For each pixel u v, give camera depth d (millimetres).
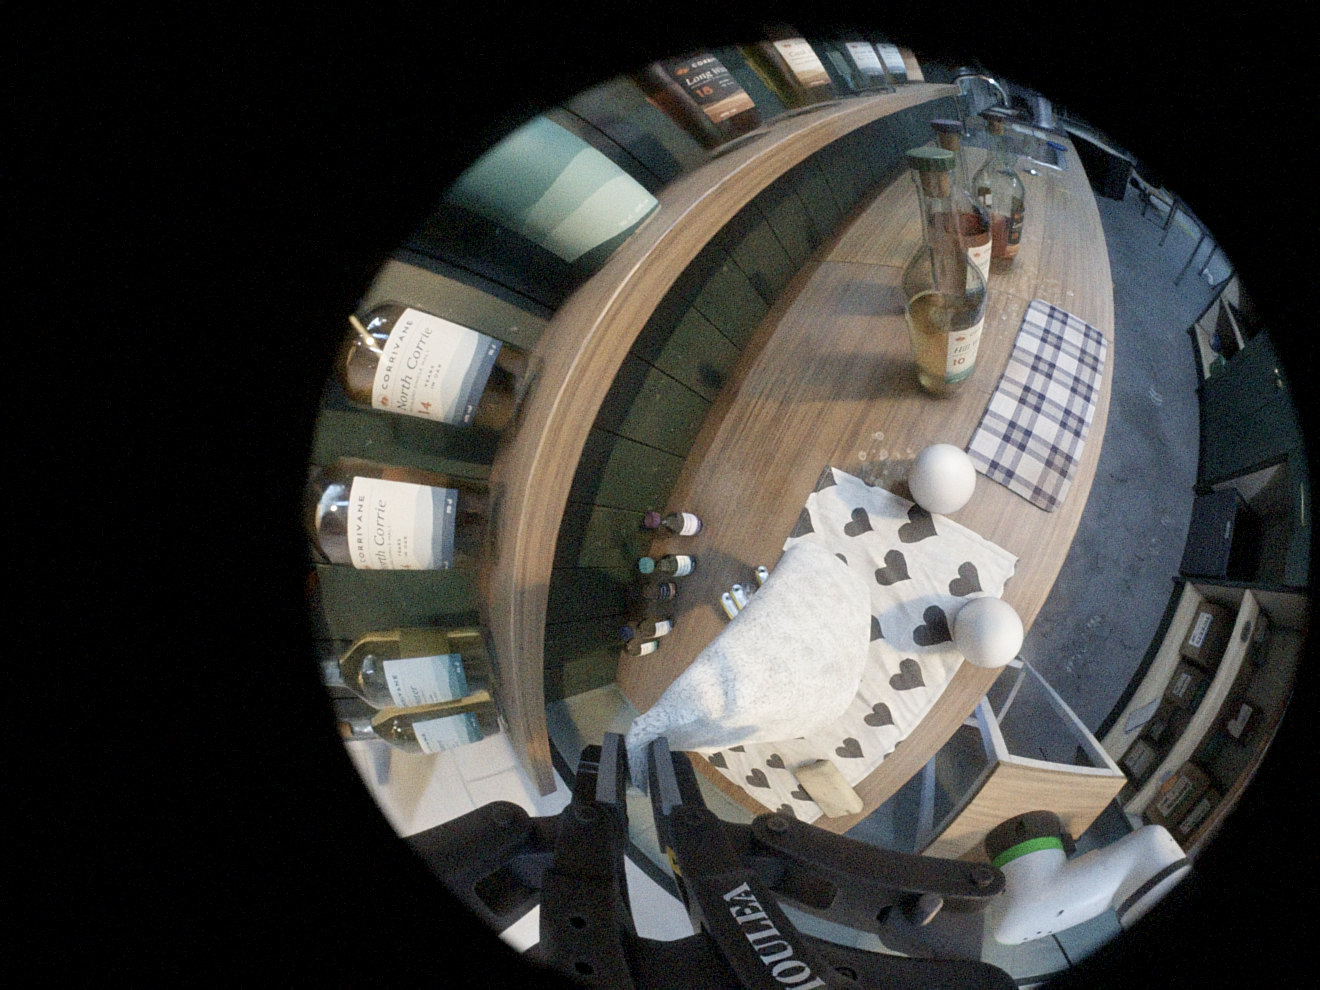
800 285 419
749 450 431
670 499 490
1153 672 596
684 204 101
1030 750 903
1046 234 232
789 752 381
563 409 124
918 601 331
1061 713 516
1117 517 838
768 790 391
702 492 462
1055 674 914
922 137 265
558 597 358
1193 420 564
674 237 108
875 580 351
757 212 273
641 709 514
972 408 314
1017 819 270
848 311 382
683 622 466
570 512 330
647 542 489
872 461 361
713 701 85
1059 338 256
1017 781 296
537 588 153
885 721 334
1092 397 243
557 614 364
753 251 326
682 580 470
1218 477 404
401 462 91
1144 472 765
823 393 391
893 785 320
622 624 512
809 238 382
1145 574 756
